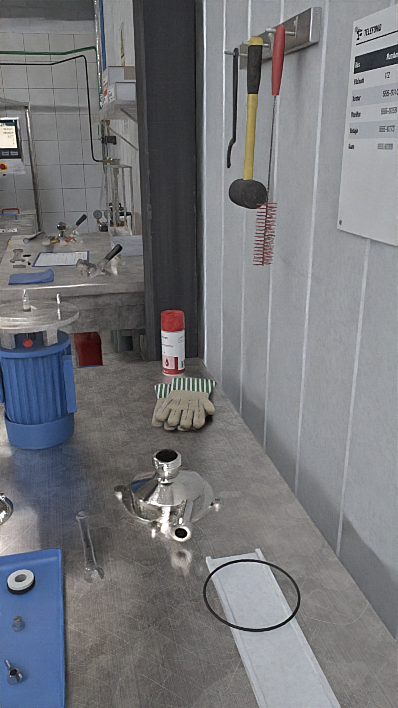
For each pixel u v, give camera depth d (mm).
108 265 2346
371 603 947
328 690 666
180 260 1840
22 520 988
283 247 1182
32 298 2007
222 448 1210
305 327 1111
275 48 992
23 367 1149
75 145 4954
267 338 1328
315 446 1113
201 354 2019
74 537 943
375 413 878
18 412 1189
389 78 759
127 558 894
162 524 965
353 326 921
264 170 1250
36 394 1174
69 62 4728
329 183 959
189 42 1628
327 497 1079
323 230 996
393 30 742
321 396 1065
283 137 1132
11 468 1147
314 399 1097
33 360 1151
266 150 1228
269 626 763
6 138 3914
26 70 4681
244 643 738
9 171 3993
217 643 741
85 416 1361
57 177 5011
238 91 1374
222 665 710
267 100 1197
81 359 2971
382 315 833
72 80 4778
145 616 784
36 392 1173
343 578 847
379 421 868
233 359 1624
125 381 1558
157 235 1796
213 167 1650
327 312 1009
